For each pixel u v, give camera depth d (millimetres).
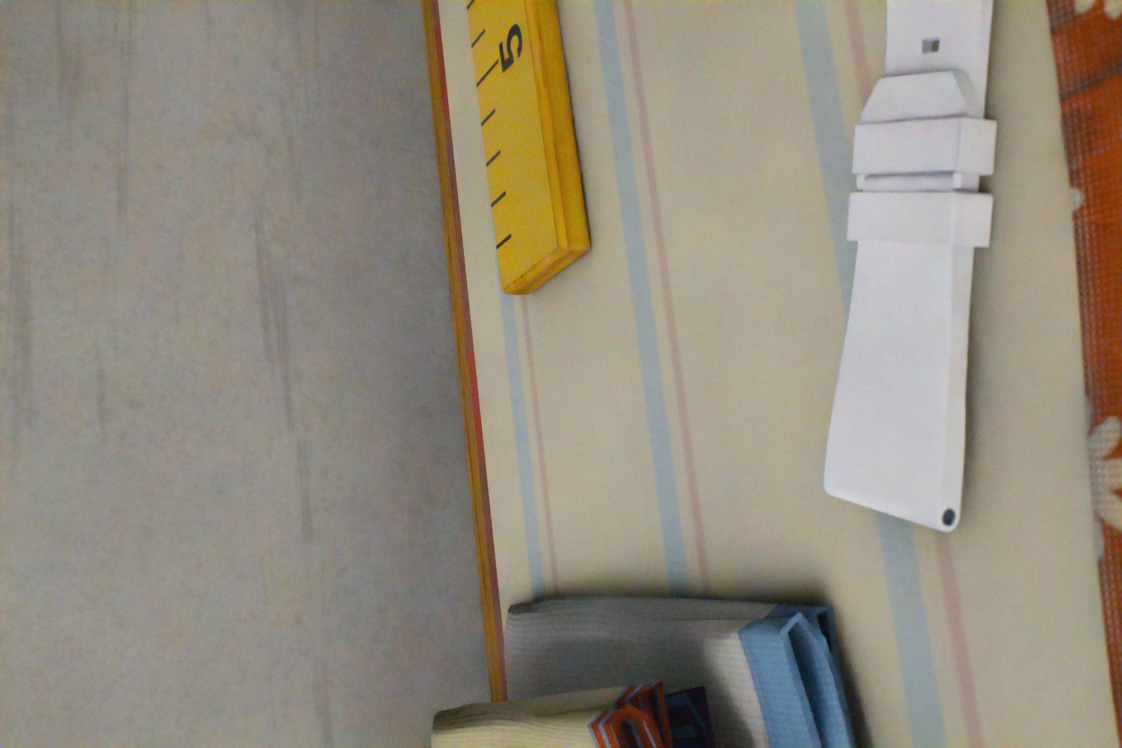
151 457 335
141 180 350
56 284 334
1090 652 156
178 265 349
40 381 327
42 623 315
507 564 309
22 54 343
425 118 393
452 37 334
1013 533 167
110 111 350
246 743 330
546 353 288
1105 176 152
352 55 386
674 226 240
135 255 345
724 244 225
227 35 370
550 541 288
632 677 241
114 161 348
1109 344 152
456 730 259
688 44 234
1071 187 156
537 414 293
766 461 215
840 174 197
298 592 344
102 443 330
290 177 369
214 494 340
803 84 205
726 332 225
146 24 360
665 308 243
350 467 358
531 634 274
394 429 366
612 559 263
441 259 384
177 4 365
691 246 235
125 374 337
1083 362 155
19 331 327
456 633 361
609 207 261
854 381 185
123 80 354
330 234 371
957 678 177
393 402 368
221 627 333
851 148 195
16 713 308
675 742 213
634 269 253
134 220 346
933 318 171
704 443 232
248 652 335
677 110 238
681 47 236
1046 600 162
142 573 328
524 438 299
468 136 326
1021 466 166
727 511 226
